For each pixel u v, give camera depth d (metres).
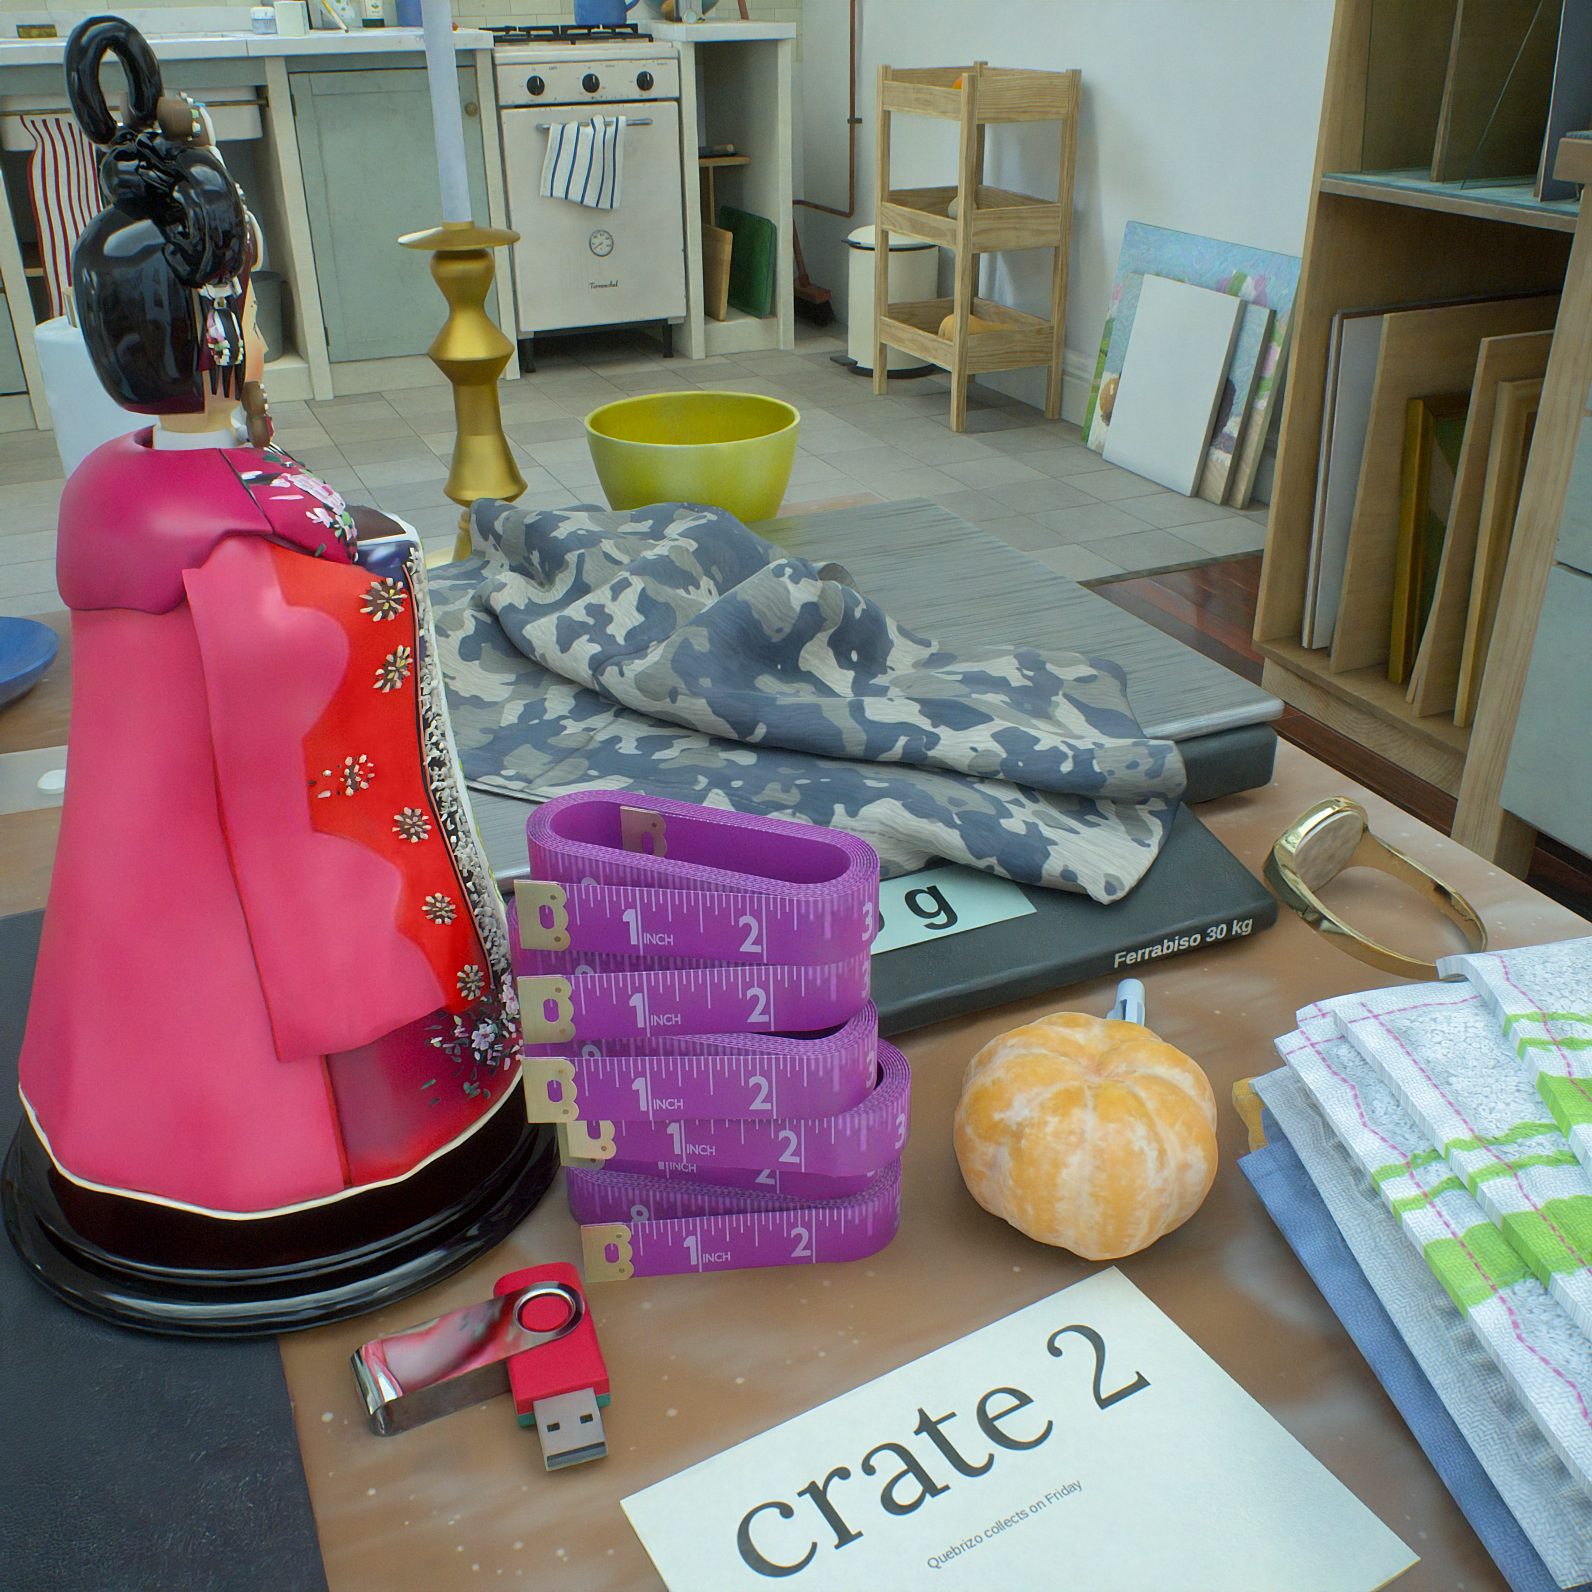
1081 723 0.510
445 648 0.560
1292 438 2.285
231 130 3.915
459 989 0.343
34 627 0.662
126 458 0.302
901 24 4.348
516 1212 0.362
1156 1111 0.341
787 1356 0.331
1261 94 3.131
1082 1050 0.358
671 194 4.370
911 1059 0.420
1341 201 2.146
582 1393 0.314
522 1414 0.313
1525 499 1.765
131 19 4.161
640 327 4.535
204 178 0.266
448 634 0.564
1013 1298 0.345
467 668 0.557
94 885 0.320
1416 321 2.100
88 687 0.312
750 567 0.584
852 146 4.684
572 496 3.435
